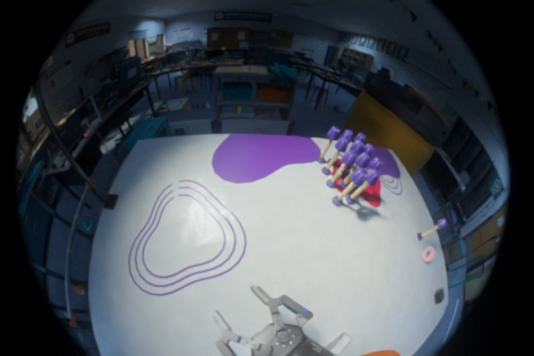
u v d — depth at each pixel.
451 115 1.210
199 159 0.516
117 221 0.319
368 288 0.283
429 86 1.598
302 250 0.358
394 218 0.441
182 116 2.082
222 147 0.568
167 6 1.722
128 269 0.246
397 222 0.429
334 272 0.321
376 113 0.828
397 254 0.345
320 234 0.390
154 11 1.708
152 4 1.165
